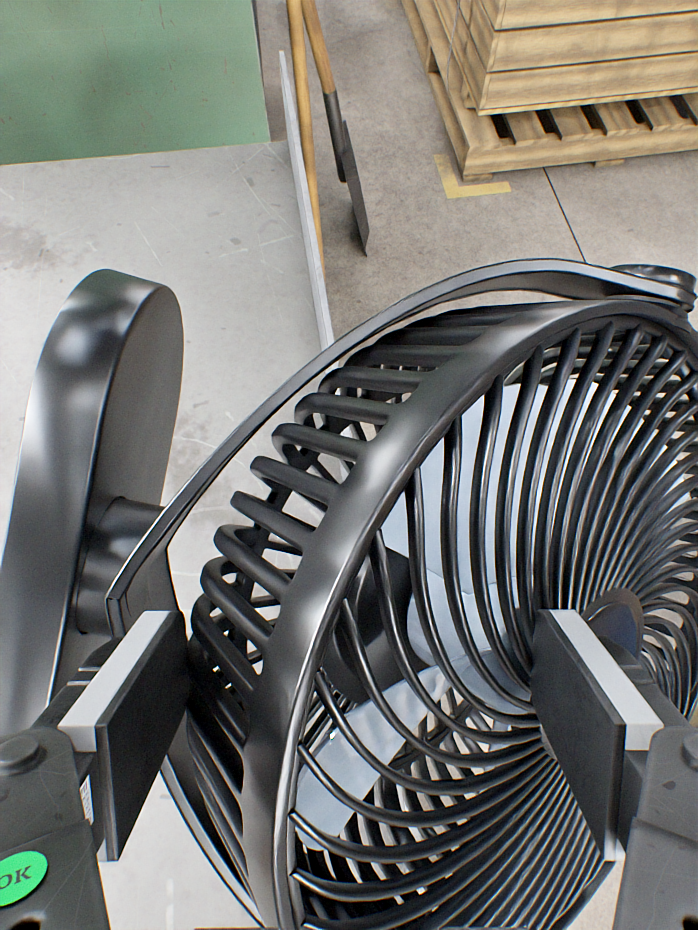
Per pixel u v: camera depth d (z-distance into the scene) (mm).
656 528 149
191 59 726
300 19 962
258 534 142
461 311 140
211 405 438
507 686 146
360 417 111
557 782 142
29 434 119
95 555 129
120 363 124
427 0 2306
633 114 2200
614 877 1137
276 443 133
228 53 727
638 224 1941
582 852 164
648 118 1984
